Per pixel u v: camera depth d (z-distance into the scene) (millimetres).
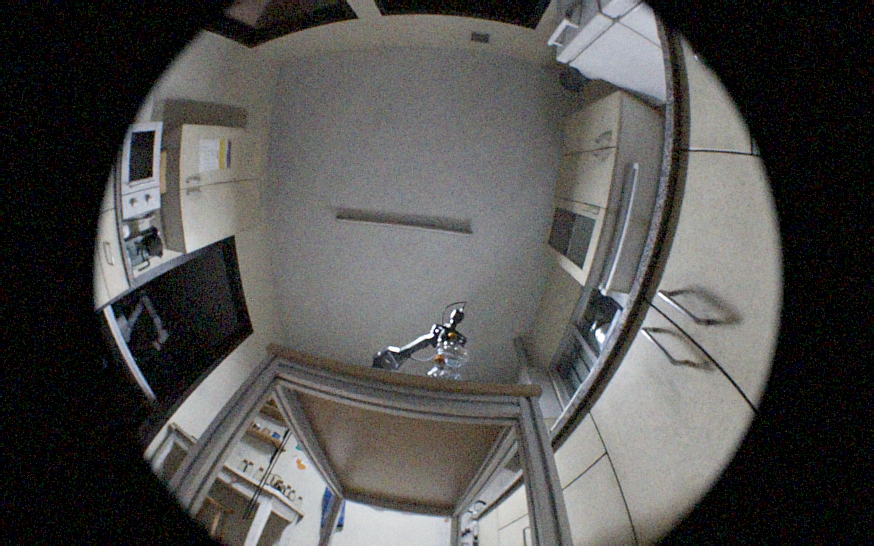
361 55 1484
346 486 744
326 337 2635
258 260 2081
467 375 2694
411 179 1928
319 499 1218
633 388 342
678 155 259
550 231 1504
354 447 565
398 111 1704
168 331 2970
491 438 496
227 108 1138
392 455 562
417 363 2668
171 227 898
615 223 900
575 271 1126
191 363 3505
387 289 2332
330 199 2026
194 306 2755
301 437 507
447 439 505
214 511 687
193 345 3195
